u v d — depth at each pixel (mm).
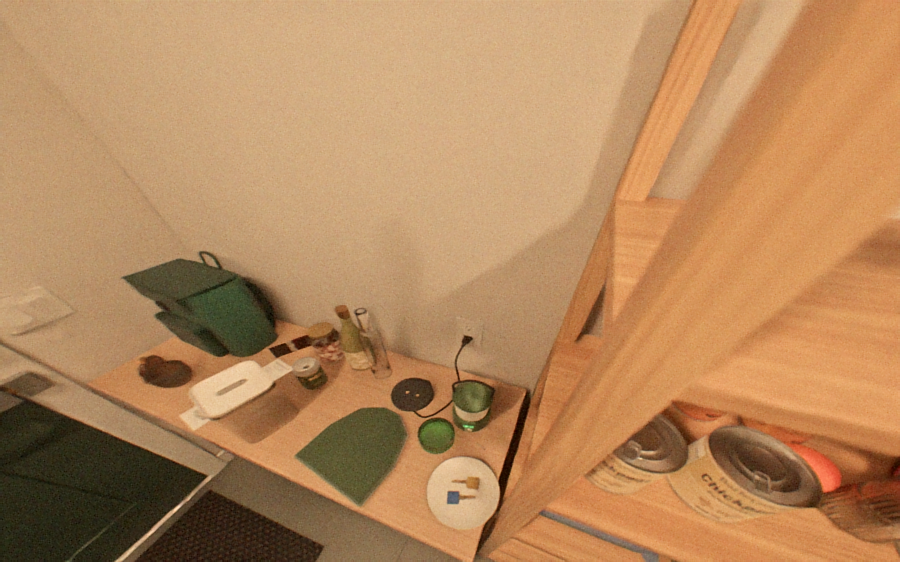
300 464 668
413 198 550
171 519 1209
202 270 838
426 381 844
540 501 344
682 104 303
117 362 921
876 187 69
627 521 343
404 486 632
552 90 369
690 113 341
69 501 919
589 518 345
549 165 431
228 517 1213
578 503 358
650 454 314
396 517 584
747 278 93
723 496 310
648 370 136
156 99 596
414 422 757
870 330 166
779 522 343
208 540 1149
